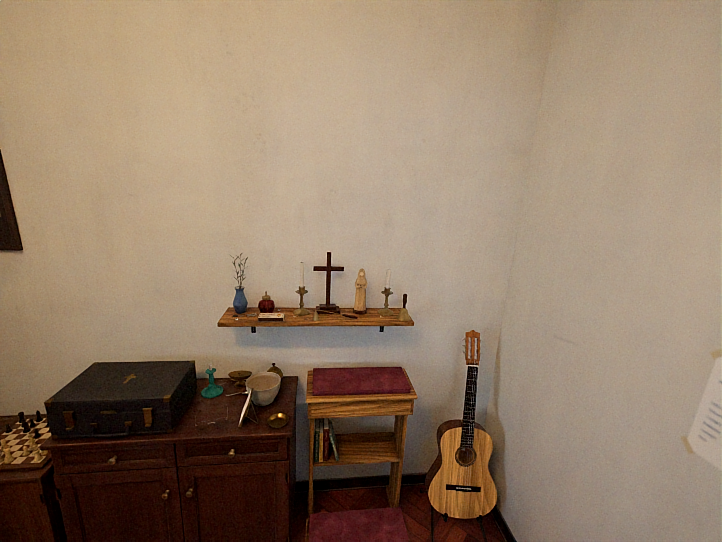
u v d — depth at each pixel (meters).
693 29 0.984
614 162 1.229
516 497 1.788
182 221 1.585
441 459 1.819
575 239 1.406
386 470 2.133
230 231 1.624
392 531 1.706
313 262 1.716
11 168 1.444
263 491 1.532
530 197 1.707
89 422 1.347
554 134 1.543
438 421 2.082
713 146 0.927
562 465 1.461
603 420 1.258
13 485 1.394
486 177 1.712
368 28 1.471
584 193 1.363
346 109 1.545
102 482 1.406
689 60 0.992
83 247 1.562
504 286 1.890
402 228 1.727
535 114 1.659
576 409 1.387
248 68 1.454
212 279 1.675
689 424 0.973
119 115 1.441
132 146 1.478
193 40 1.403
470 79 1.578
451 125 1.622
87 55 1.373
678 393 1.003
